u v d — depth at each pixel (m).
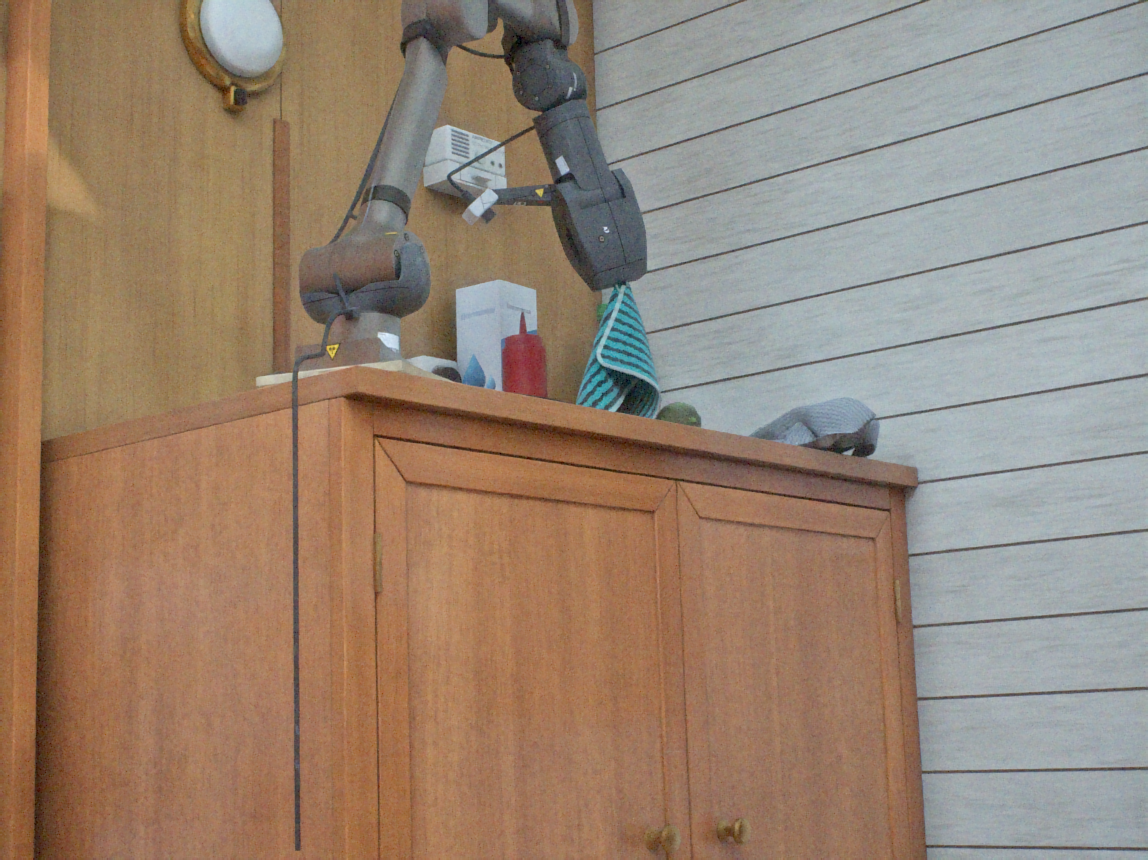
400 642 1.516
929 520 2.165
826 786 1.983
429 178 2.300
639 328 1.986
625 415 1.760
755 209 2.391
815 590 2.019
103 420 1.882
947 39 2.221
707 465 1.887
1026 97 2.139
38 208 1.803
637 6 2.572
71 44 1.915
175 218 1.991
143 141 1.971
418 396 1.545
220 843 1.548
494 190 2.009
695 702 1.816
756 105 2.409
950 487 2.151
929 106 2.228
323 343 1.555
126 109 1.959
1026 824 2.038
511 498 1.653
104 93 1.939
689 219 2.465
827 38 2.343
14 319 1.780
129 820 1.639
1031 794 2.038
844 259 2.288
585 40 2.608
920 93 2.239
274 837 1.501
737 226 2.408
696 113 2.477
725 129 2.444
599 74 2.607
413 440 1.564
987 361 2.136
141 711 1.644
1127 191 2.041
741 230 2.403
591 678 1.705
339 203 2.187
